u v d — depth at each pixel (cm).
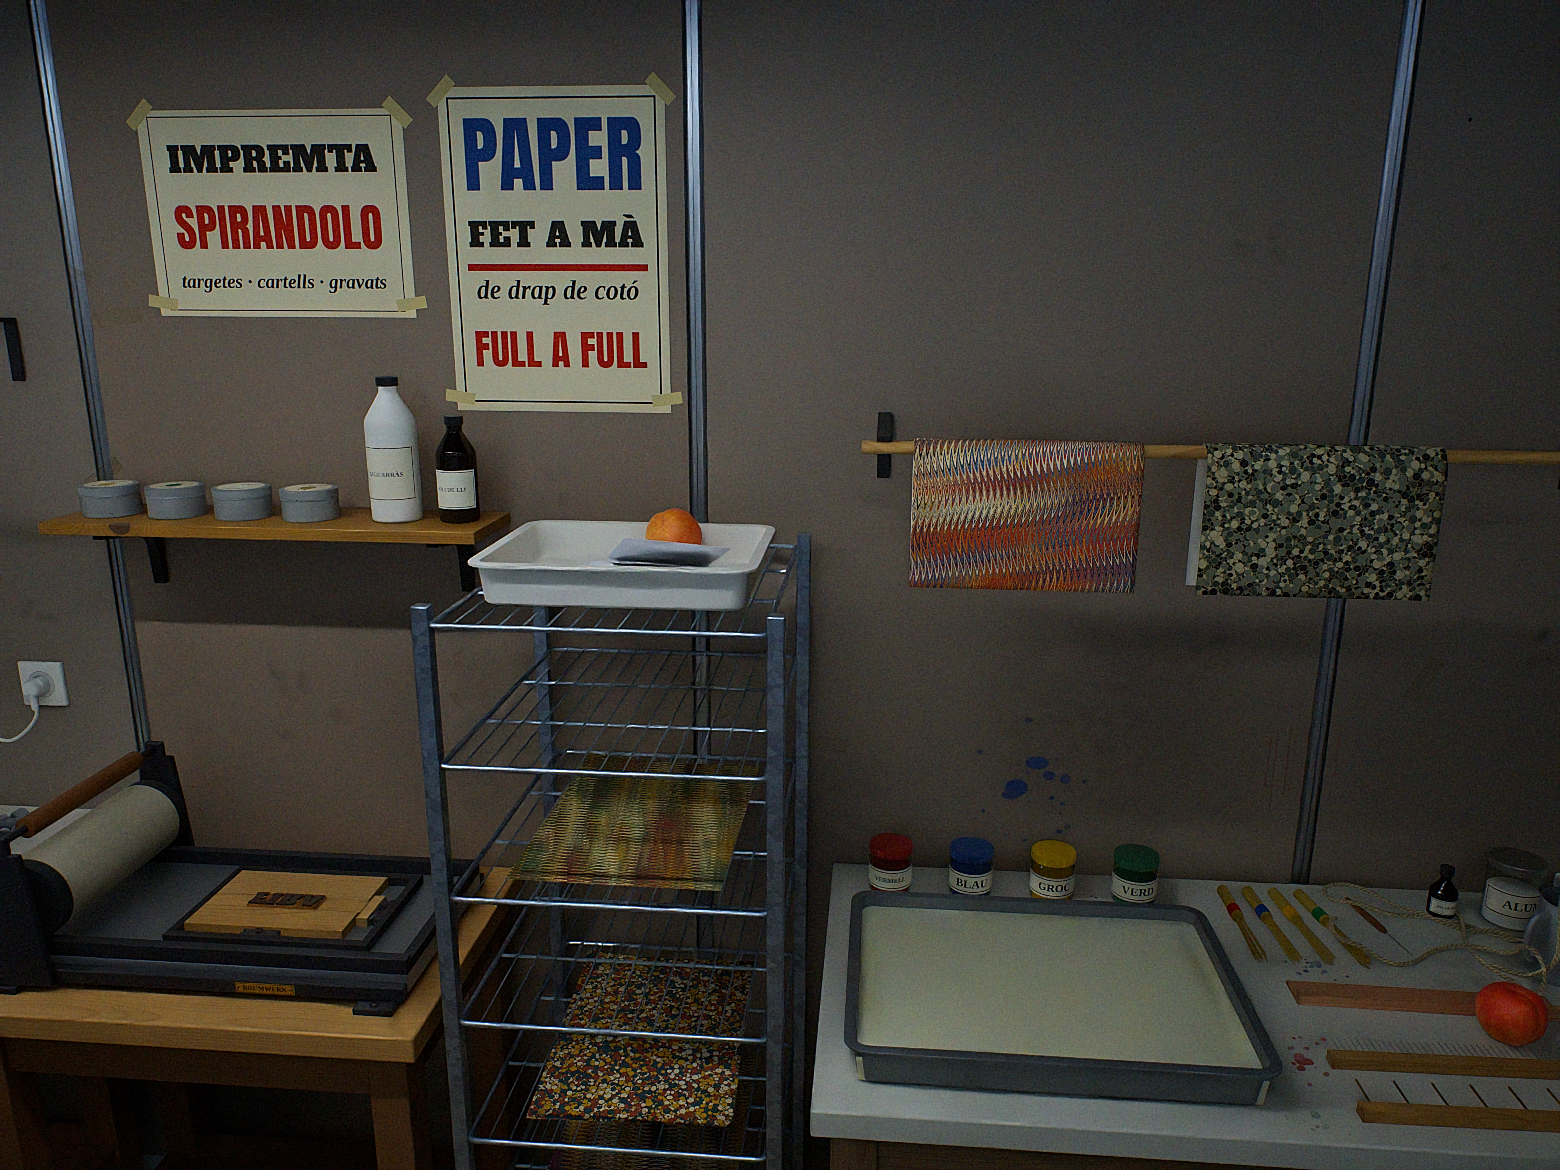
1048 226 174.7
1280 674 189.1
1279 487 147.7
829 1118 141.0
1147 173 171.6
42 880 169.0
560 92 175.9
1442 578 182.8
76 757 213.2
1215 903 189.5
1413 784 191.8
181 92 181.1
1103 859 200.2
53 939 172.0
